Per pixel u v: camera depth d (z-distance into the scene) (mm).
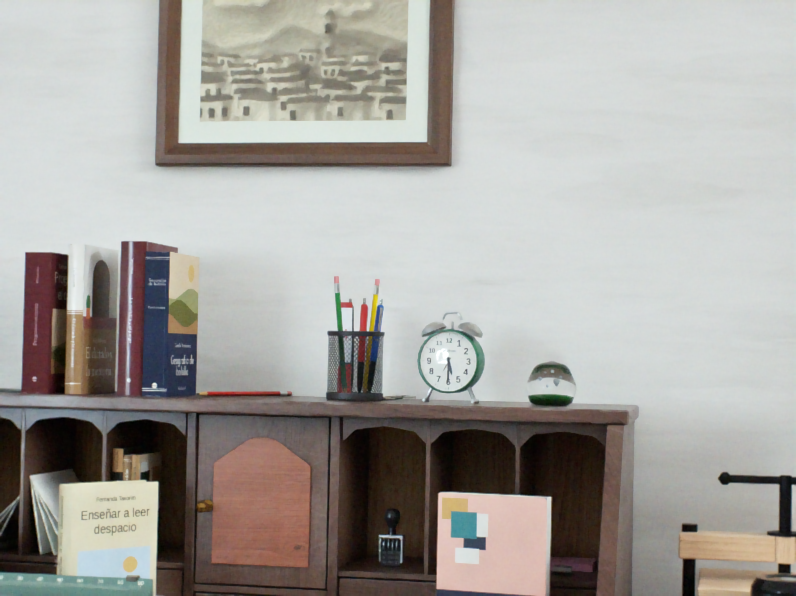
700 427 2441
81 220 2633
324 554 2308
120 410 2331
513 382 2495
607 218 2477
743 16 2450
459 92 2526
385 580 2293
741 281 2437
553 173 2495
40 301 2397
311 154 2542
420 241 2529
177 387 2404
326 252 2556
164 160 2586
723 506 2431
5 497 2607
